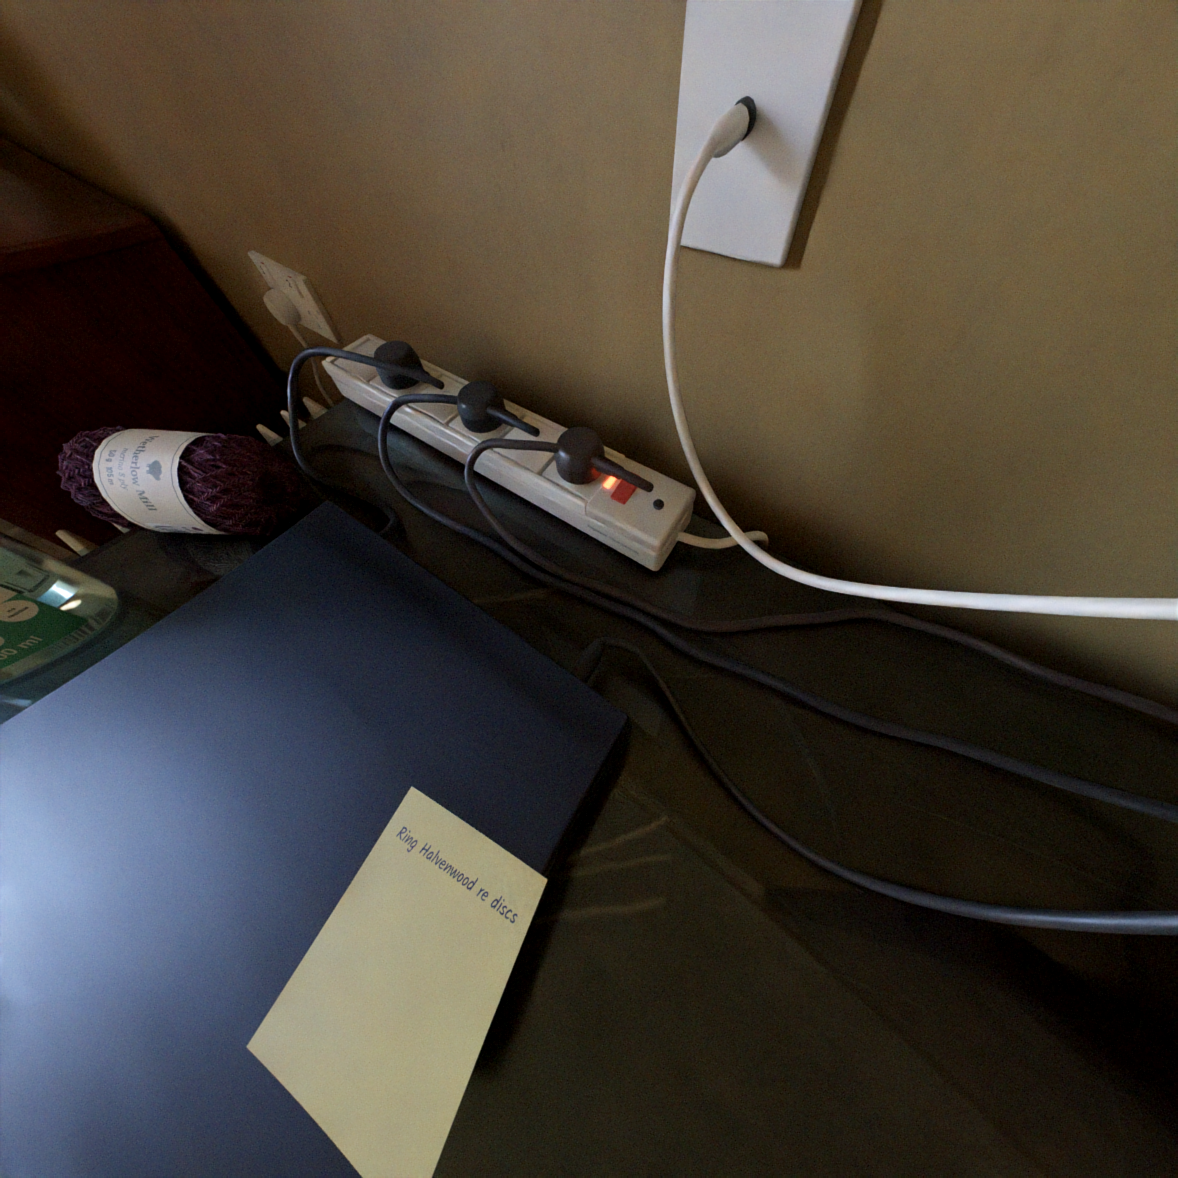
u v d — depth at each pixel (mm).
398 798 195
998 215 194
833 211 219
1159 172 173
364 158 380
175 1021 165
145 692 229
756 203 227
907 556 320
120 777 208
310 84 367
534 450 303
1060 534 258
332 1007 162
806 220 227
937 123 187
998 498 262
